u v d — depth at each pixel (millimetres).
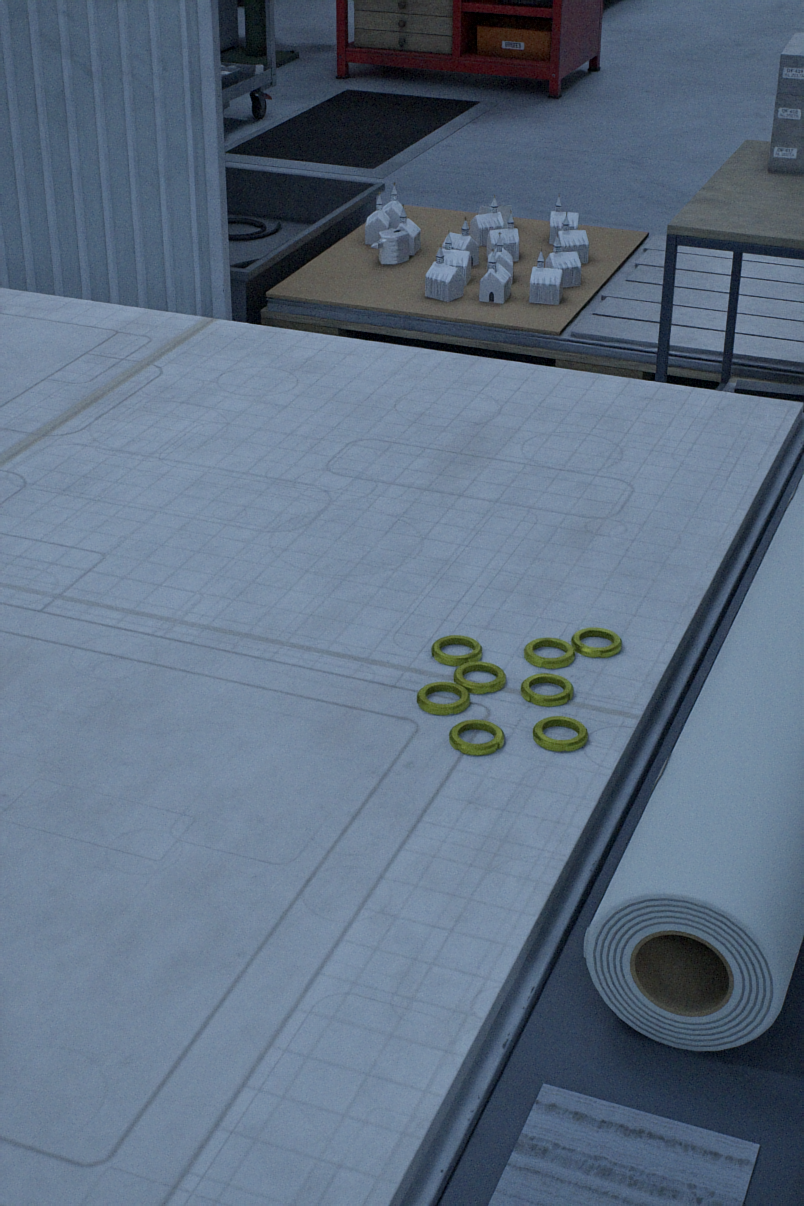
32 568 2179
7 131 4684
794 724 1631
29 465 2454
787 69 3827
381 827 1701
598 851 1710
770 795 1530
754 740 1596
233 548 2230
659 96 8111
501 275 4914
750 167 3978
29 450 2501
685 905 1407
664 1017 1468
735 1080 1450
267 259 5091
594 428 2581
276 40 9244
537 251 5351
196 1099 1380
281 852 1665
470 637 2011
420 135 7373
